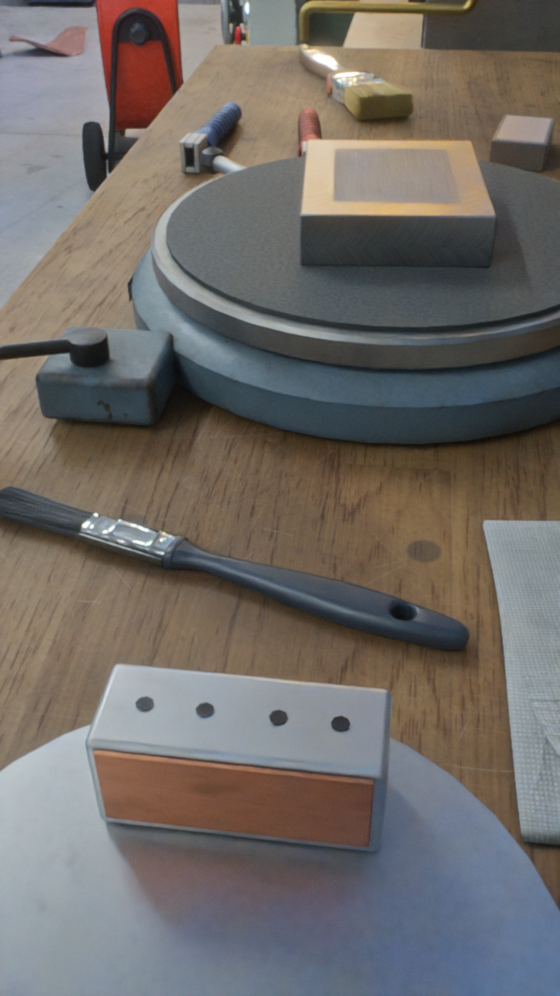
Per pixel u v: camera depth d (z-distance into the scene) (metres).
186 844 0.161
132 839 0.162
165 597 0.350
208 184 0.545
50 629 0.338
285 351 0.418
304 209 0.445
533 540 0.366
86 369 0.427
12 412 0.451
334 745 0.150
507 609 0.336
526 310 0.417
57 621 0.341
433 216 0.439
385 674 0.320
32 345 0.420
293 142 0.768
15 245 2.751
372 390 0.409
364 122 0.809
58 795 0.169
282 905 0.152
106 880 0.156
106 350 0.428
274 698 0.157
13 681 0.319
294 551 0.370
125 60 2.879
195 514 0.389
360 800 0.148
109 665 0.324
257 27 2.137
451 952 0.146
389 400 0.408
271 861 0.158
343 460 0.418
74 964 0.145
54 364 0.430
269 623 0.340
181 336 0.449
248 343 0.427
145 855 0.159
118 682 0.160
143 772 0.151
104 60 2.870
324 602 0.335
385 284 0.439
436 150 0.511
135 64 2.890
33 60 4.462
